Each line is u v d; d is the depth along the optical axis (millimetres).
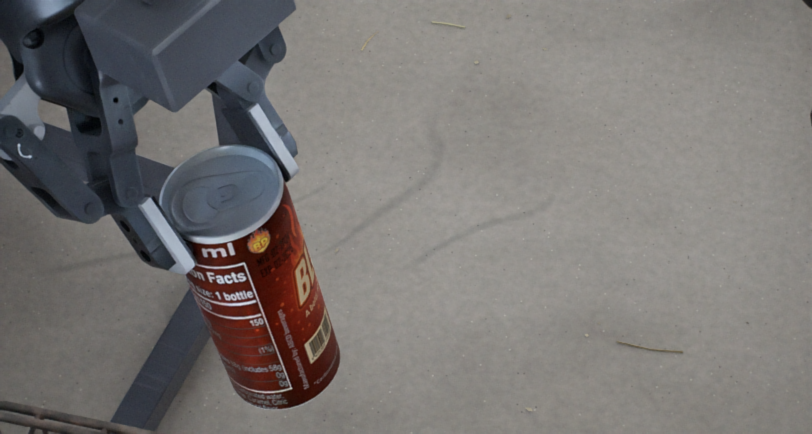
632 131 2352
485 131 2357
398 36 2432
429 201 2308
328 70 2408
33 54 921
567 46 2419
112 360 2209
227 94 983
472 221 2293
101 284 2260
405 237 2284
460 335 2216
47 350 2218
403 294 2245
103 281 2262
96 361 2209
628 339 2209
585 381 2183
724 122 2356
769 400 2166
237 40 873
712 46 2414
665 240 2274
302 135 2360
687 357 2195
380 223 2294
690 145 2340
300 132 2362
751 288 2239
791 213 2289
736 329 2212
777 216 2287
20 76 934
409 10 2453
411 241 2281
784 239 2271
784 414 2157
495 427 2157
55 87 926
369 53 2420
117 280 2263
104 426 1262
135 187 950
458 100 2381
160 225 959
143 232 959
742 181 2313
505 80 2395
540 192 2311
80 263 2275
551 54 2413
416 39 2429
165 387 2031
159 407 2030
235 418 2169
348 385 2187
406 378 2190
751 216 2288
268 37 979
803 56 2403
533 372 2190
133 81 872
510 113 2370
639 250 2268
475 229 2287
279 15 884
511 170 2328
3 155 928
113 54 868
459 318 2227
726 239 2273
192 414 2173
